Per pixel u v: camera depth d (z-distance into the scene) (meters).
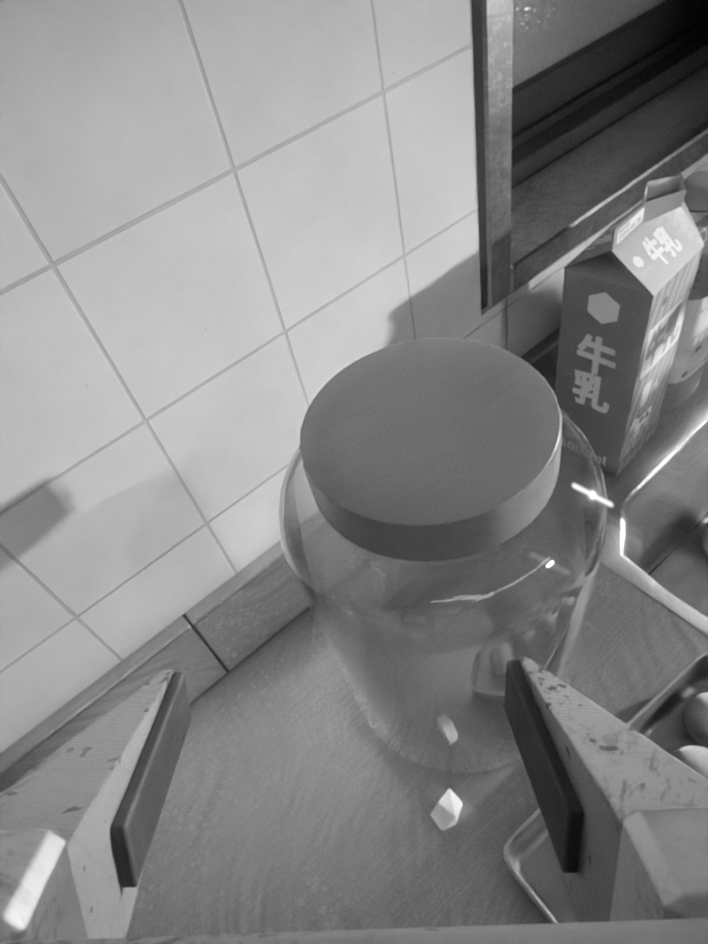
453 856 0.413
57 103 0.257
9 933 0.056
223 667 0.518
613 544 0.537
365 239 0.395
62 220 0.280
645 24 0.618
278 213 0.346
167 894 0.430
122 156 0.282
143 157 0.288
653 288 0.436
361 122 0.350
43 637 0.397
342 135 0.346
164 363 0.350
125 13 0.255
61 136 0.263
